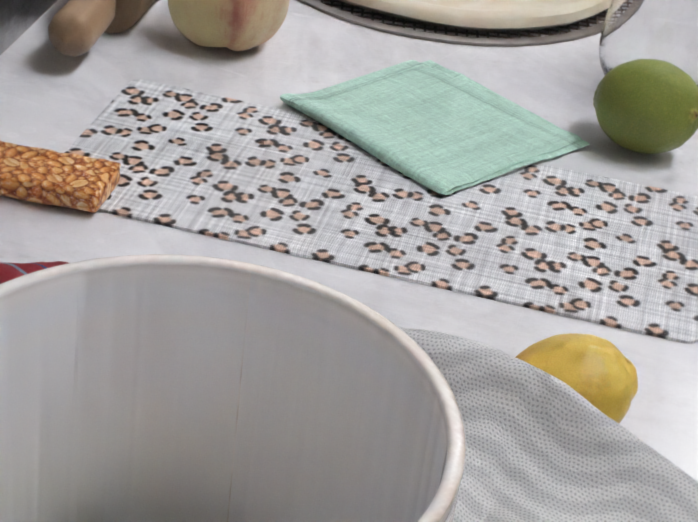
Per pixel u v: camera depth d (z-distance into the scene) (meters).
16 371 0.482
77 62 1.032
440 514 0.398
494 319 0.821
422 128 0.992
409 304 0.824
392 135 0.976
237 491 0.537
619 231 0.912
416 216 0.902
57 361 0.492
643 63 0.981
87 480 0.527
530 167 0.970
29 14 1.061
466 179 0.935
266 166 0.934
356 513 0.508
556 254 0.882
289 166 0.937
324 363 0.493
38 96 0.984
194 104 0.994
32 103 0.974
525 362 0.698
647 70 0.974
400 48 1.110
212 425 0.523
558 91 1.076
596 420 0.688
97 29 1.009
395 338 0.464
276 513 0.536
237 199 0.896
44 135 0.941
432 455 0.448
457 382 0.695
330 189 0.918
